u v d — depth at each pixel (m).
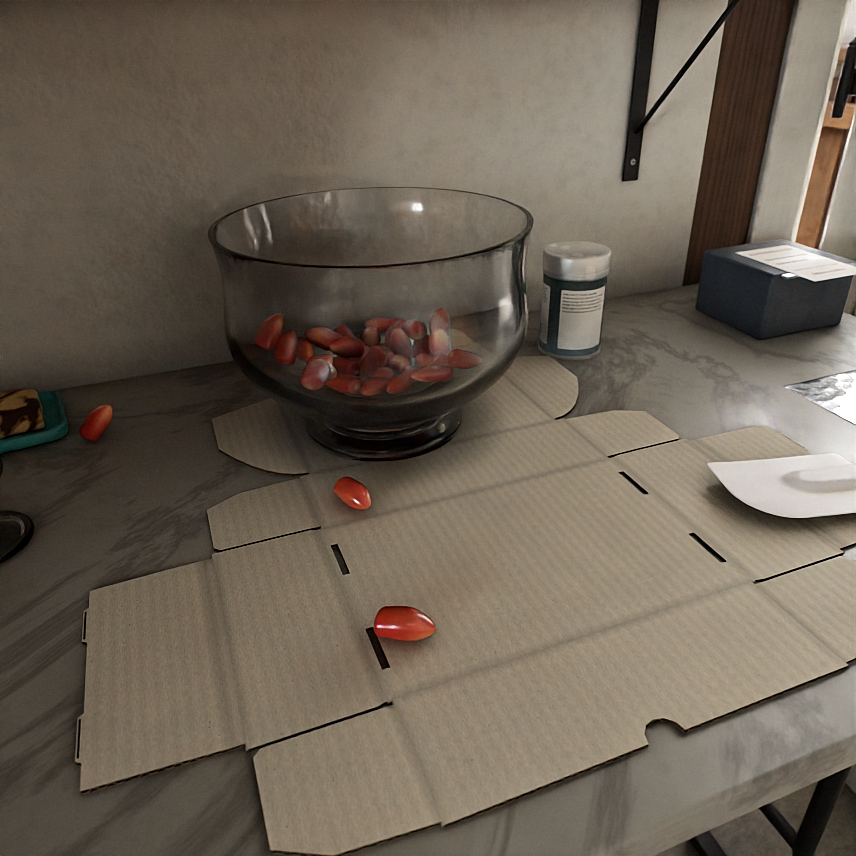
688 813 0.323
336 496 0.539
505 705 0.371
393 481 0.555
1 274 0.655
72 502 0.545
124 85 0.622
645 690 0.377
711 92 0.835
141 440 0.625
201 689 0.384
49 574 0.473
